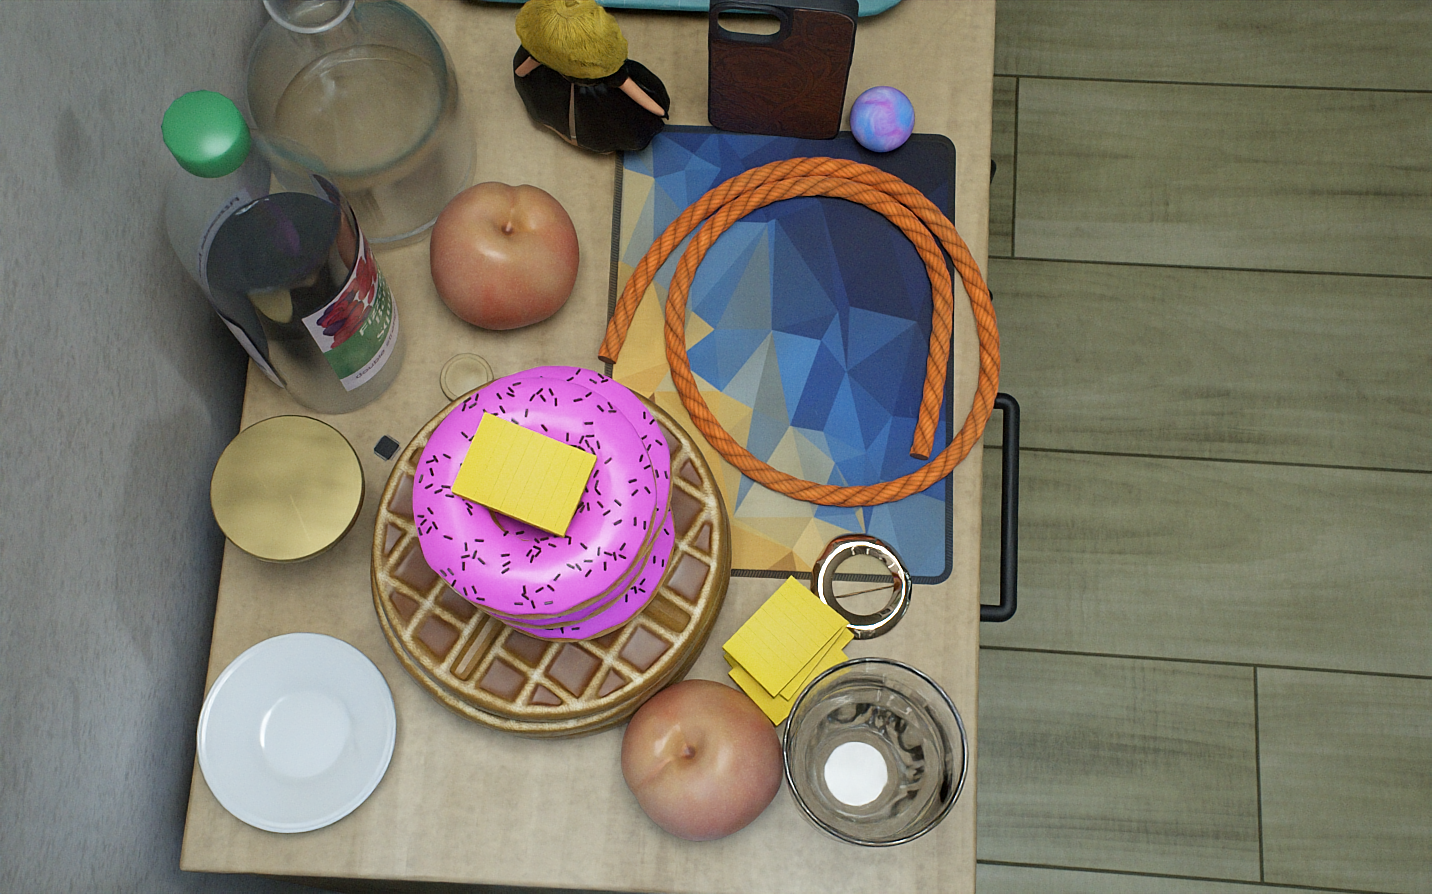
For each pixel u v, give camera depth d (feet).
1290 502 5.963
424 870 3.222
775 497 3.388
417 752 3.272
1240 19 6.381
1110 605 5.875
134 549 3.088
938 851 3.236
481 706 3.070
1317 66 6.339
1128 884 5.664
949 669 3.315
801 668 3.179
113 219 2.900
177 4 3.169
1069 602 5.876
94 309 2.837
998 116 6.290
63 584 2.778
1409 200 6.221
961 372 3.453
